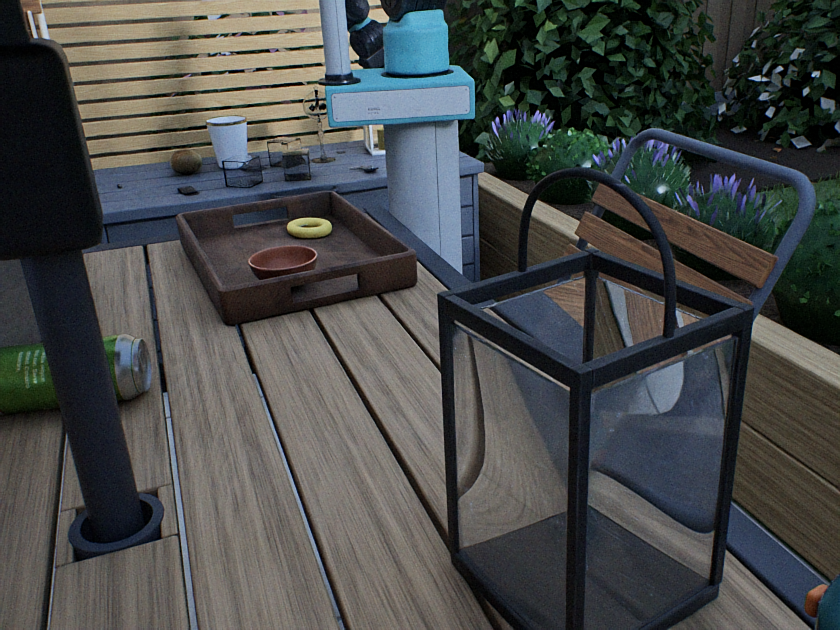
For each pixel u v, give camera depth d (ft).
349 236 4.047
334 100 5.321
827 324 5.369
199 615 1.763
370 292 3.355
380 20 9.243
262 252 3.533
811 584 1.766
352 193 7.722
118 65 8.458
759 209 6.467
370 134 8.458
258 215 7.466
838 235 5.211
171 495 2.165
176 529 2.035
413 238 4.055
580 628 1.486
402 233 4.137
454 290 1.608
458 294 1.599
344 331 3.062
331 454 2.300
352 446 2.332
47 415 2.589
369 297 3.363
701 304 1.543
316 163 8.321
